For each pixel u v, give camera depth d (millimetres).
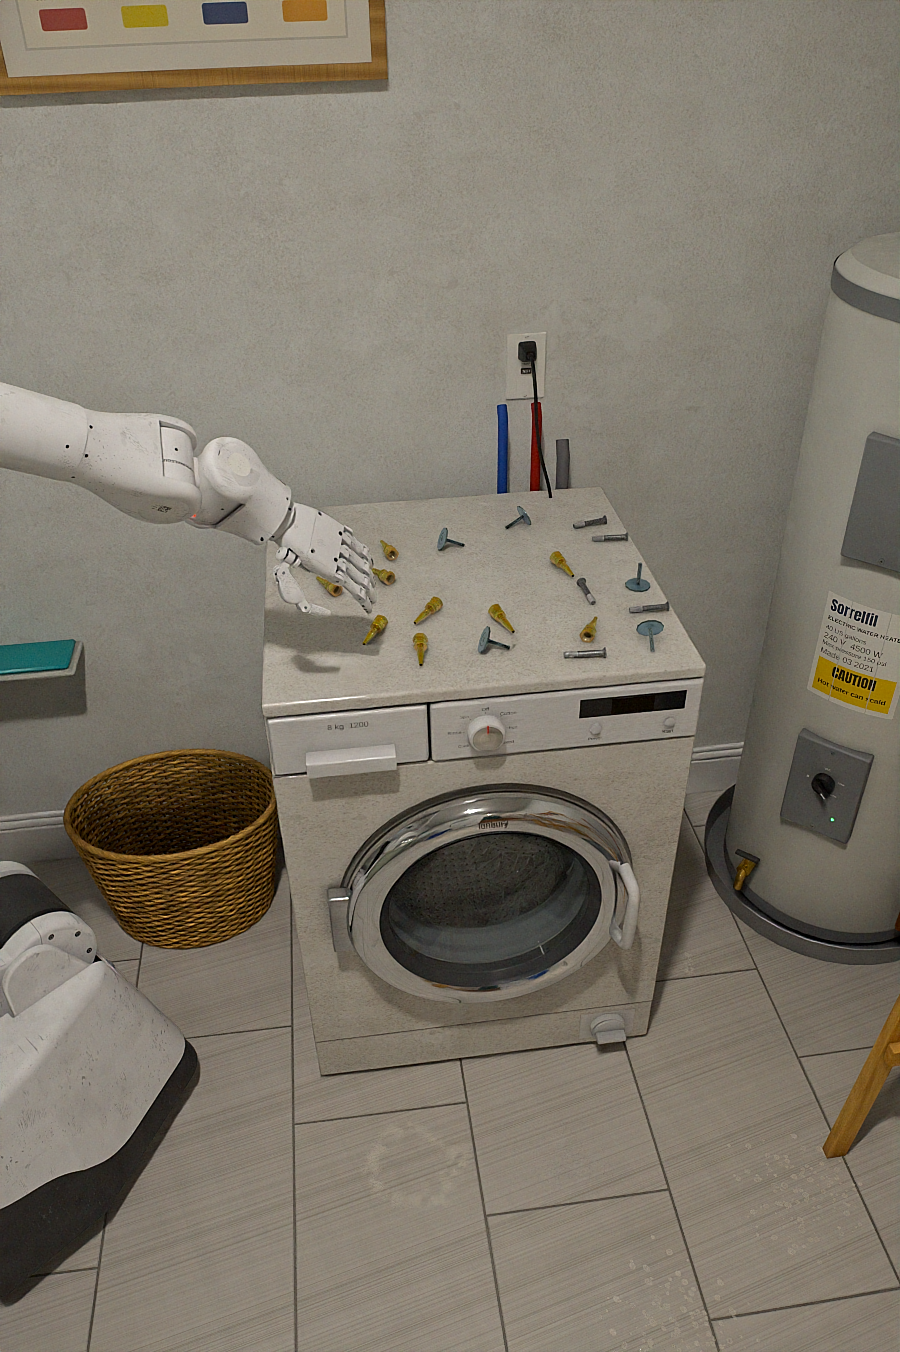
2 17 1378
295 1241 1591
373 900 1493
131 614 1959
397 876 1477
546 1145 1714
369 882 1476
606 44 1506
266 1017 1930
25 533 1834
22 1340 1475
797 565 1728
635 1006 1812
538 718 1392
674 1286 1525
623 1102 1775
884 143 1638
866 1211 1610
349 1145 1719
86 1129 1524
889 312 1406
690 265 1713
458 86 1514
